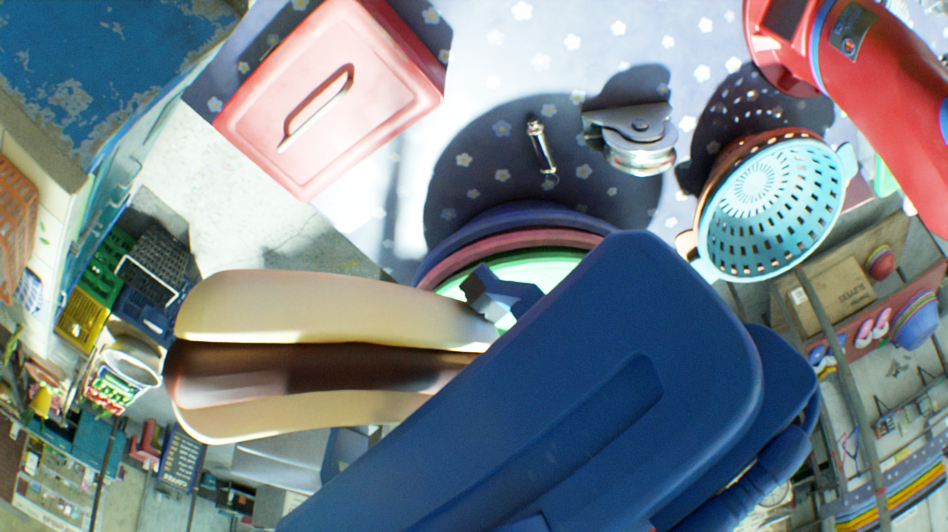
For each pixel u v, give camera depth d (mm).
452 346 168
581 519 86
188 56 732
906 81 149
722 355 85
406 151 467
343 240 1621
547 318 126
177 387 97
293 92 338
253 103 343
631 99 408
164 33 677
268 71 318
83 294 1275
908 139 169
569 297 125
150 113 741
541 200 505
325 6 279
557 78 396
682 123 423
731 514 73
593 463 93
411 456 130
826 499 2506
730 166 371
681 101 403
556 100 416
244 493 5559
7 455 2615
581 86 401
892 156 198
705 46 348
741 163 354
